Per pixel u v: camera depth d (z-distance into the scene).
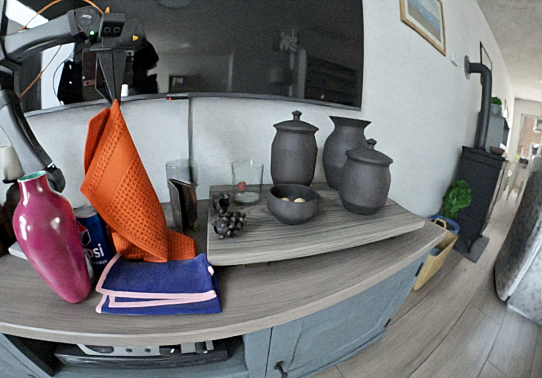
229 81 0.508
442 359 0.443
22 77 0.258
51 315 0.150
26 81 0.269
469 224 1.094
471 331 0.505
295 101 0.593
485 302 0.624
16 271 0.180
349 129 0.546
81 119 0.426
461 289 0.775
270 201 0.398
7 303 0.121
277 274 0.333
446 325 0.592
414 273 0.483
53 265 0.150
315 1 0.500
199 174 0.620
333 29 0.553
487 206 0.951
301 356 0.399
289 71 0.555
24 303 0.140
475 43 1.086
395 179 0.991
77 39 0.241
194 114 0.559
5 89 0.160
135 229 0.268
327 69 0.594
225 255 0.307
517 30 0.920
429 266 0.787
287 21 0.499
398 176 0.995
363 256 0.378
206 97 0.556
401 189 1.045
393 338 0.614
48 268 0.145
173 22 0.398
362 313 0.421
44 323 0.134
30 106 0.297
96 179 0.247
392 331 0.650
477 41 1.100
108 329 0.174
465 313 0.614
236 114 0.604
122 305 0.210
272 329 0.297
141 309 0.215
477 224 1.026
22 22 0.199
